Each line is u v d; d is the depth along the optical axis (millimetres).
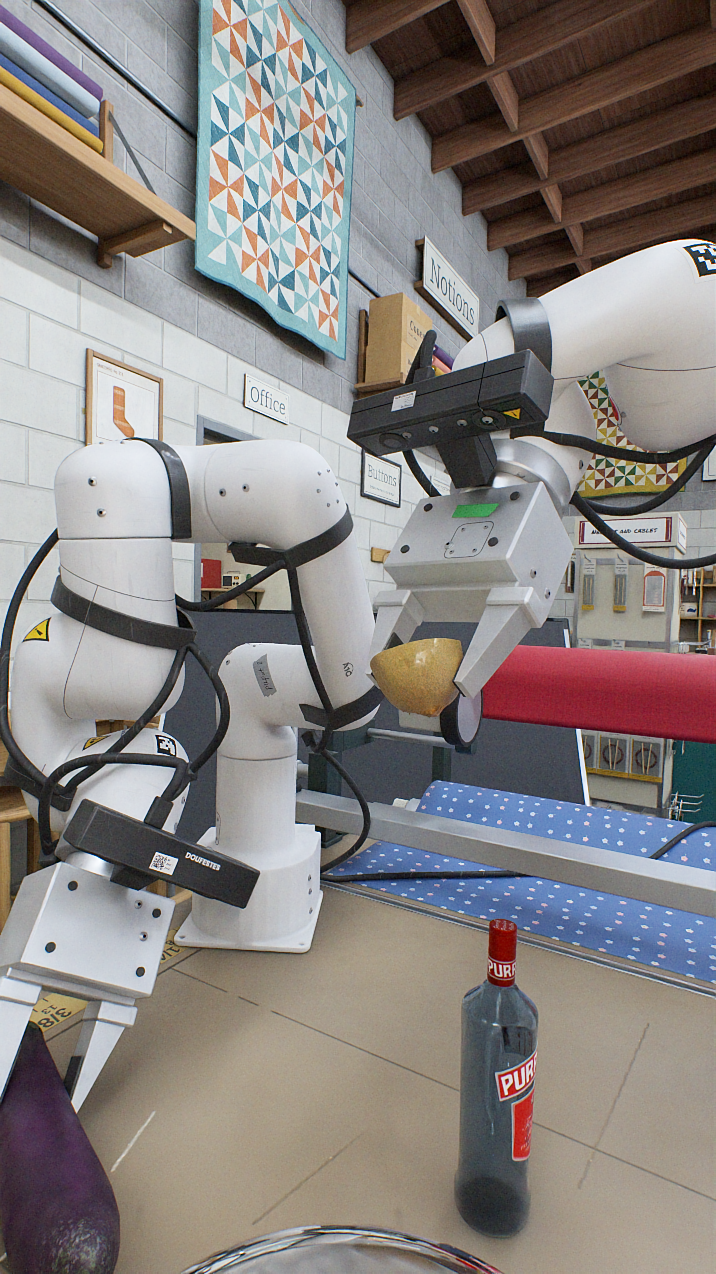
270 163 3195
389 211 4434
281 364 3518
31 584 2356
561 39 3843
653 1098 439
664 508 7454
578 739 1849
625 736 2422
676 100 4594
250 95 3044
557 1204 358
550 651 1141
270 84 3155
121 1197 354
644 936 661
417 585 415
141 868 396
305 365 3702
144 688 469
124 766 484
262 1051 474
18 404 2284
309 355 3730
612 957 619
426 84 4286
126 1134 397
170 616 487
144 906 454
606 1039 499
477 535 382
